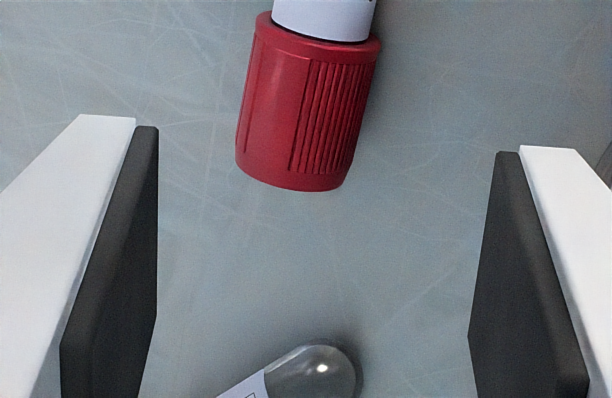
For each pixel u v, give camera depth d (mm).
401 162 172
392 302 181
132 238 88
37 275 76
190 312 188
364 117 171
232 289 185
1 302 73
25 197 85
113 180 90
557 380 73
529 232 89
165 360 192
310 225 179
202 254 184
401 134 171
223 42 171
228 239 182
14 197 85
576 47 161
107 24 173
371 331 183
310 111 155
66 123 180
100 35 174
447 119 169
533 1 160
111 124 98
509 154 100
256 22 157
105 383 79
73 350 72
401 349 183
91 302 76
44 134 182
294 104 154
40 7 174
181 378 193
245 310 186
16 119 182
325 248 180
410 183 173
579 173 96
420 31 165
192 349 191
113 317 81
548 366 76
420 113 169
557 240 86
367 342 184
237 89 173
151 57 174
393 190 174
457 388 184
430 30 164
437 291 179
